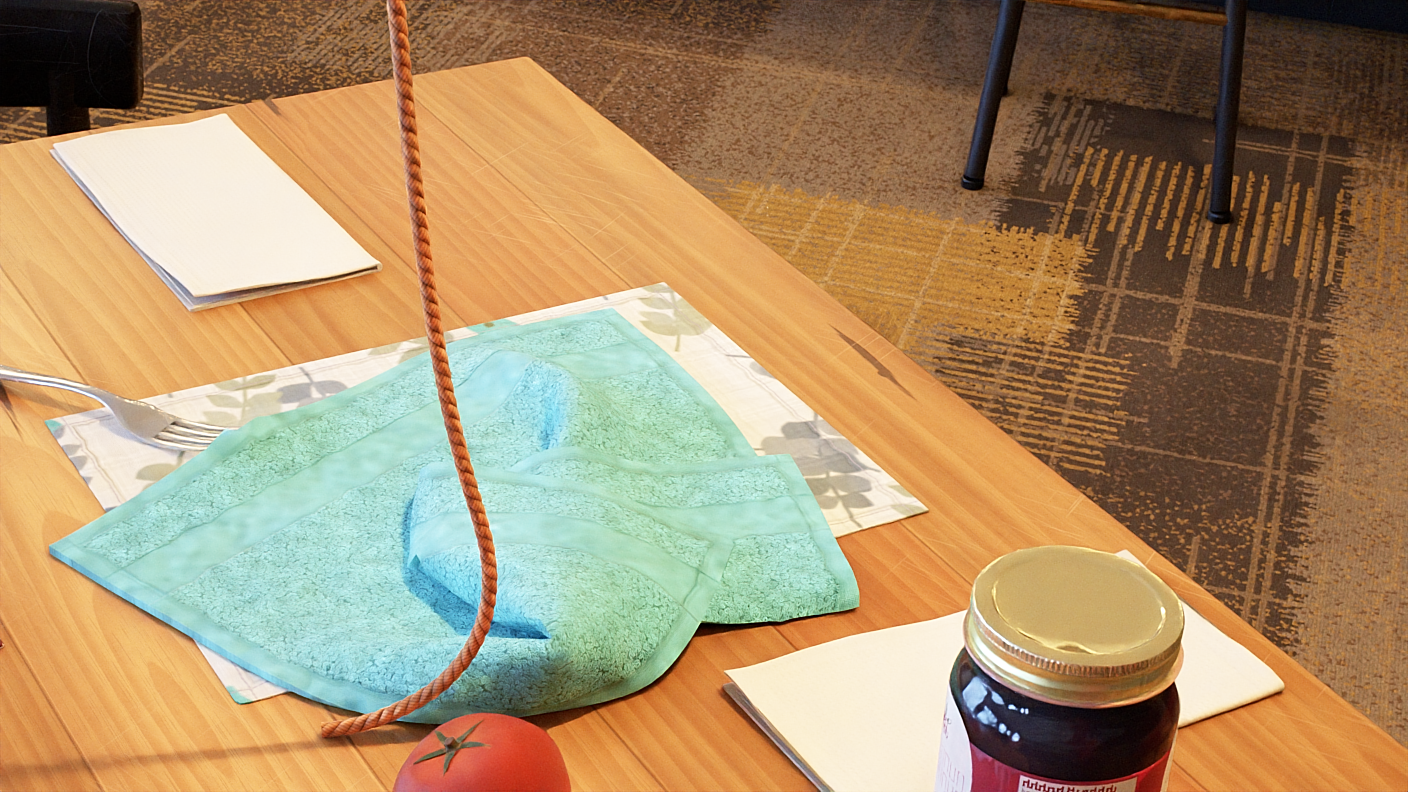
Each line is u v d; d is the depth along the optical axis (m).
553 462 1.136
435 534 1.081
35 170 1.413
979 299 2.948
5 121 3.209
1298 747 1.029
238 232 1.354
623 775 0.988
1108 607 0.879
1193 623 1.092
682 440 1.195
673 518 1.127
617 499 1.112
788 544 1.118
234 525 1.112
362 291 1.314
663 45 3.546
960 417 1.239
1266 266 3.064
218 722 1.002
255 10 3.569
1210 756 1.020
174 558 1.088
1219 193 3.142
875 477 1.185
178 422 1.187
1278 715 1.046
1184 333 2.906
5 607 1.060
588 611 1.013
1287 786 1.007
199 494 1.130
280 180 1.412
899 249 3.047
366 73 3.403
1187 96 3.497
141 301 1.292
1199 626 1.090
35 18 1.615
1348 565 2.510
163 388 1.219
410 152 0.878
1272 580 2.479
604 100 3.373
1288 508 2.595
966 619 0.892
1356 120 3.459
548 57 3.486
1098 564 0.902
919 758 1.001
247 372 1.237
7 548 1.097
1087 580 0.893
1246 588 2.465
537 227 1.389
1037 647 0.855
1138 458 2.662
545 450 1.144
